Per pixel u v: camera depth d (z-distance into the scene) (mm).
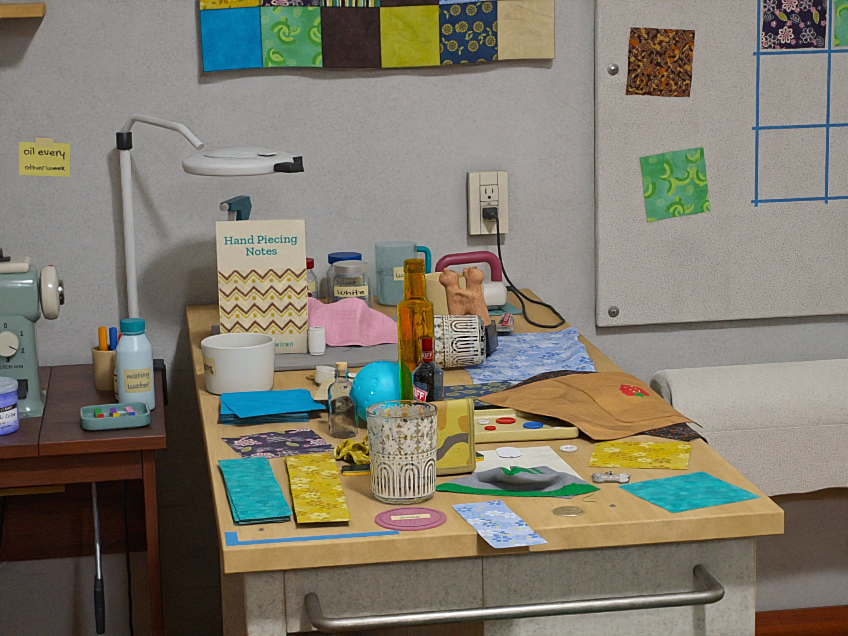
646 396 2654
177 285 3475
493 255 3345
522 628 2195
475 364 2905
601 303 3573
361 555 2105
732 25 3505
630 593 2207
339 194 3488
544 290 3584
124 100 3394
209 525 3575
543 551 2180
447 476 2339
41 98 3372
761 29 3515
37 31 3348
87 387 3280
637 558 2200
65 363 3472
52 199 3410
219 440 2531
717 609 2228
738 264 3599
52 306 3111
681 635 2227
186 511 3563
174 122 3203
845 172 3595
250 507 2201
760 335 3668
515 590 2184
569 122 3527
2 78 3354
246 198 3323
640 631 2218
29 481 2967
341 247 3508
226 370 2757
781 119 3555
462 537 2119
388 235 3517
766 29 3515
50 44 3355
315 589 2147
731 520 2165
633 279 3573
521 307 3383
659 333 3636
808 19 3523
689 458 2394
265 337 2834
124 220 3362
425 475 2221
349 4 3384
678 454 2410
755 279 3610
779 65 3534
